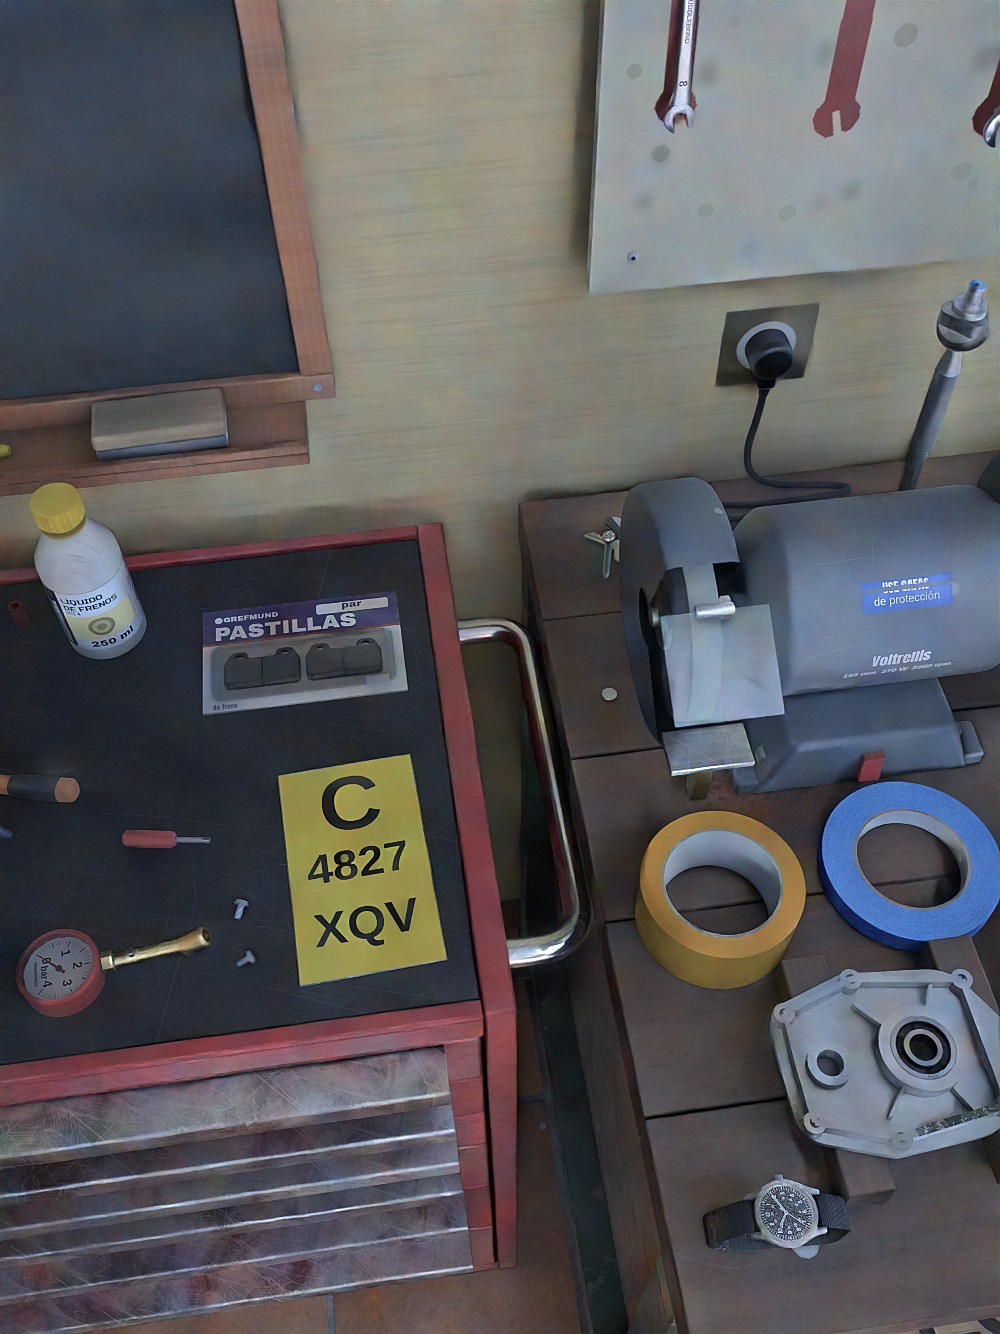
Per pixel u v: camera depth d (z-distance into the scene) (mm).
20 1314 1248
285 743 959
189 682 994
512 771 1524
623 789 947
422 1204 1051
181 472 968
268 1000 839
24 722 973
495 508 1156
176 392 976
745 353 1046
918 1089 765
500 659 1341
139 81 793
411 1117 913
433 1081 845
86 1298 1256
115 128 815
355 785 935
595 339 1016
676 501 815
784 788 938
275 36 774
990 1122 765
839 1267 750
